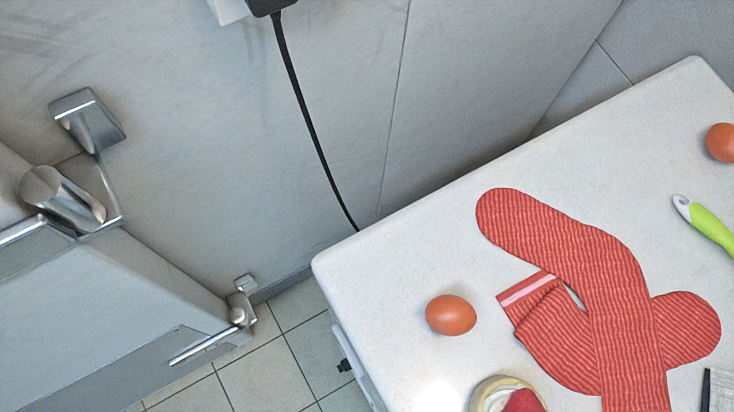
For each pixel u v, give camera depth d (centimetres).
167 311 78.8
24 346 61.7
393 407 53.4
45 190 39.2
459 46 72.3
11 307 51.5
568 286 58.2
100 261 53.1
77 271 52.3
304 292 143.1
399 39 62.6
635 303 57.0
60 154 48.8
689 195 62.7
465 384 54.1
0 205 37.3
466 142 113.3
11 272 42.8
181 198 68.6
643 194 62.5
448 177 131.2
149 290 67.3
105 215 46.8
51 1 35.0
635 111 66.6
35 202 38.8
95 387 94.8
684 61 70.0
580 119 66.0
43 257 43.4
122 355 86.3
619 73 100.6
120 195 60.3
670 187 63.0
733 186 63.4
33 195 39.0
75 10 36.5
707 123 66.4
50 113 42.2
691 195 62.7
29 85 40.0
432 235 59.6
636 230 60.9
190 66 47.8
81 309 61.1
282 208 90.6
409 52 66.6
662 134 65.6
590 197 62.1
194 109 53.7
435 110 88.2
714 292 58.6
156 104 49.9
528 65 92.5
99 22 38.5
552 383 54.5
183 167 62.3
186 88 50.2
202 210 75.0
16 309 52.4
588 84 110.1
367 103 72.9
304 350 137.7
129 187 59.9
